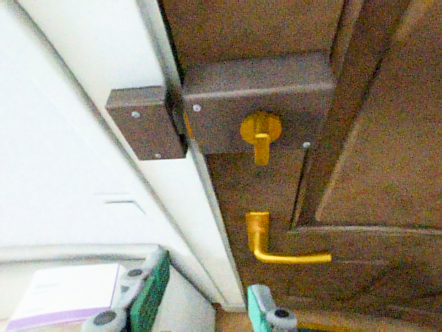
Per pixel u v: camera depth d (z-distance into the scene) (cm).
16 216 52.1
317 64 19.6
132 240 61.3
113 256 65.3
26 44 19.2
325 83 18.4
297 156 32.0
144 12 18.5
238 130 22.2
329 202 42.1
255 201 42.3
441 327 121.2
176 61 23.0
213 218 44.9
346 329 126.8
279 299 115.4
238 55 21.5
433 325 121.6
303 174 35.6
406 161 32.6
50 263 69.8
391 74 23.0
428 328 125.8
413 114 26.6
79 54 20.5
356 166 33.9
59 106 23.7
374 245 55.1
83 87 23.1
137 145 24.1
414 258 59.4
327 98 19.1
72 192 42.9
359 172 35.0
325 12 18.7
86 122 25.2
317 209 46.2
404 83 23.7
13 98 27.0
